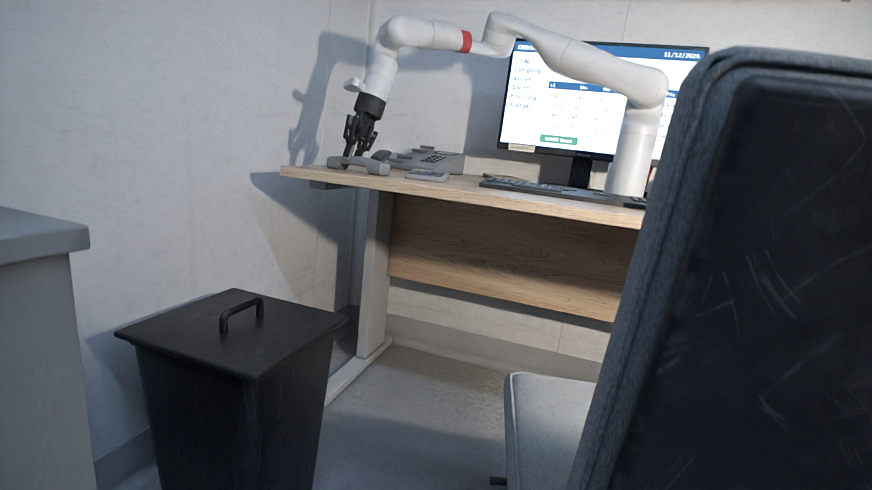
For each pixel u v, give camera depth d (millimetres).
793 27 1276
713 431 278
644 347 295
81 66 763
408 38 1101
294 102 1353
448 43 1166
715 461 285
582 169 1404
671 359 267
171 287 1047
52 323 378
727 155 227
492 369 1810
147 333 817
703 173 254
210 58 1022
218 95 1067
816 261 234
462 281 1635
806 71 231
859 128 210
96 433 929
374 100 1117
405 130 1743
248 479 823
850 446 265
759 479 283
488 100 1614
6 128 677
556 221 1477
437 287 1848
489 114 1624
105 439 953
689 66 1217
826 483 276
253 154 1227
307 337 877
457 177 1409
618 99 1295
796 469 276
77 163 790
